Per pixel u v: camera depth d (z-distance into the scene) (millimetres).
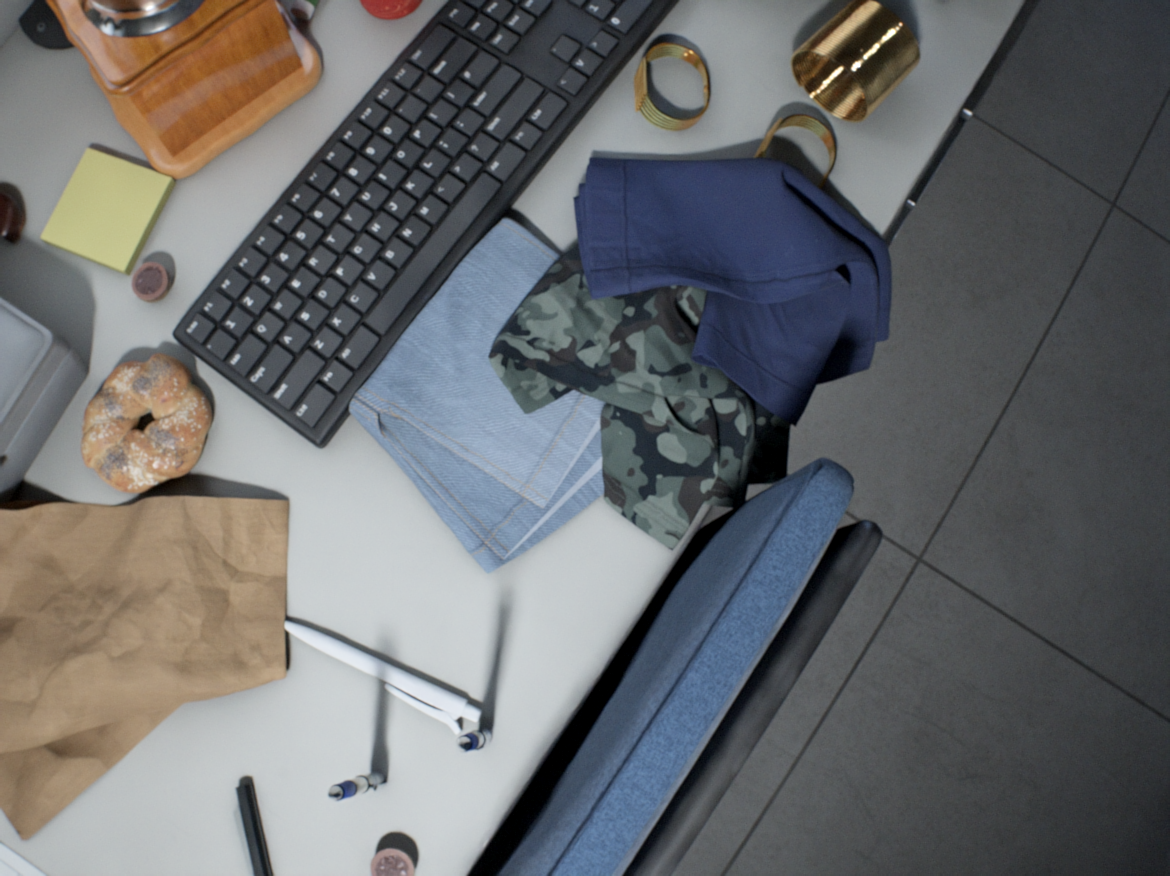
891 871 1414
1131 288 1597
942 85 848
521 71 828
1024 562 1507
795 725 1457
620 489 764
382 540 767
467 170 804
